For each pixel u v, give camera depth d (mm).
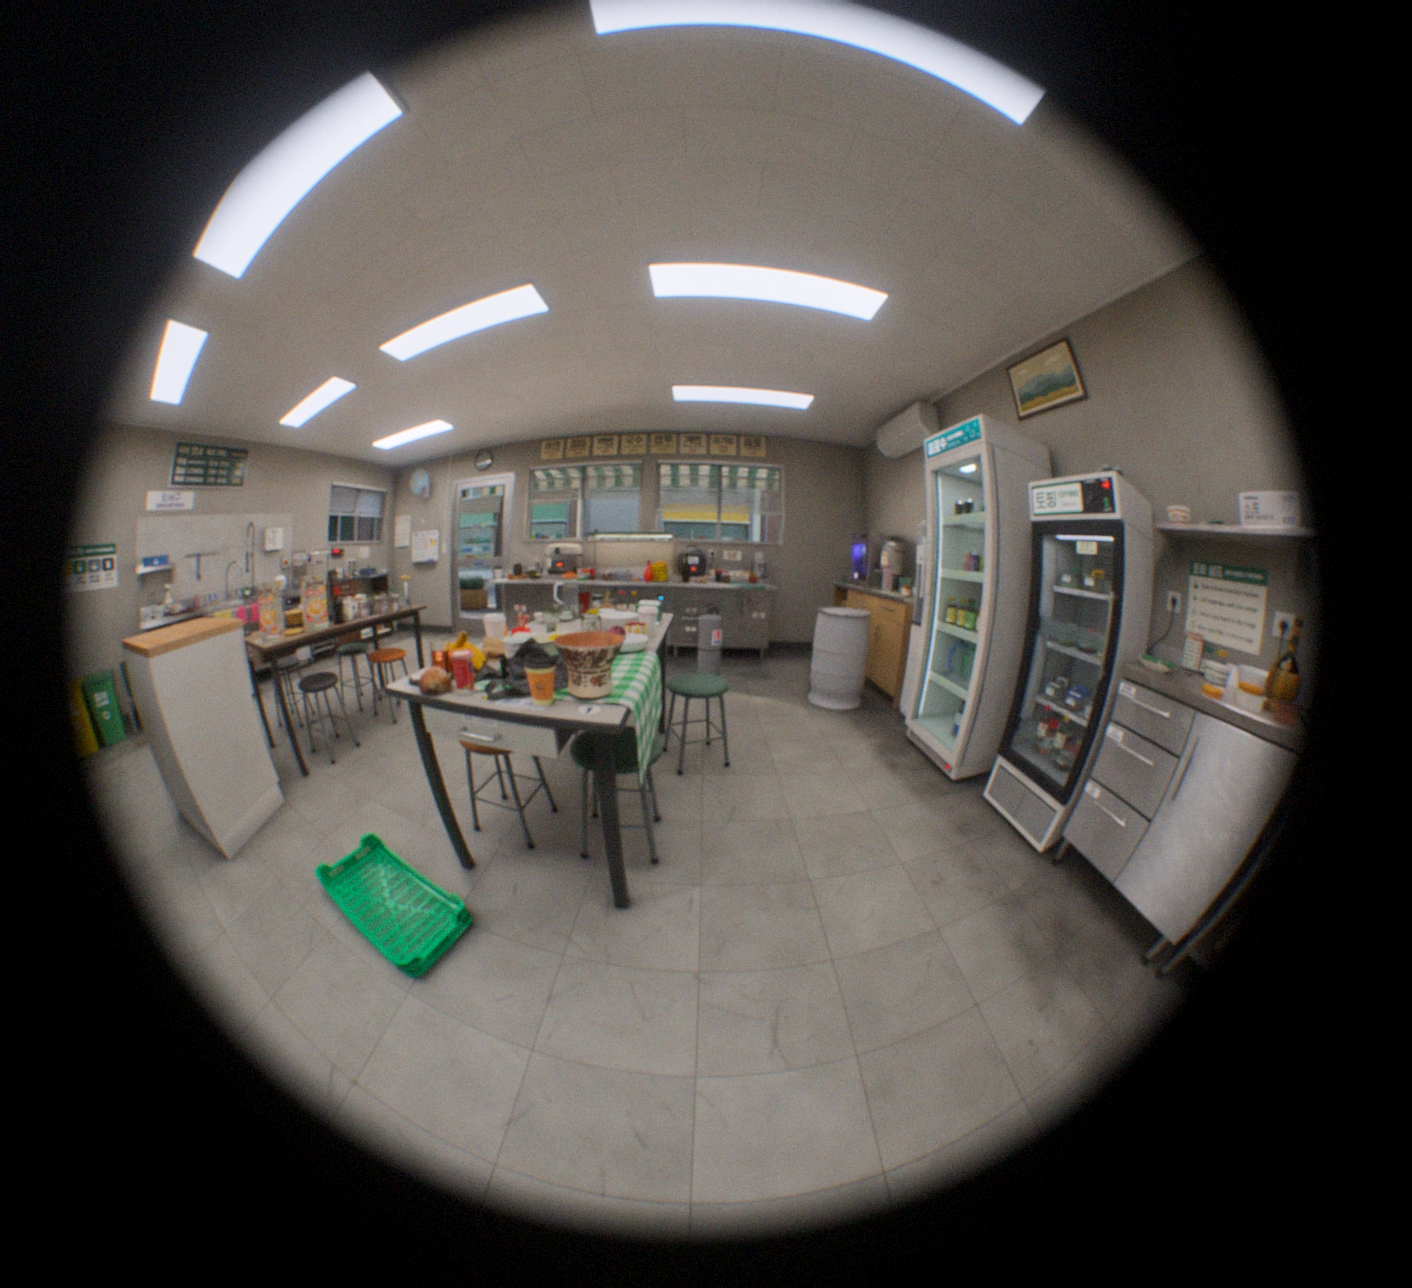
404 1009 237
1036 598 1106
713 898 1010
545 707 825
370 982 252
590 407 3516
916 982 473
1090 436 847
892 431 3019
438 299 1169
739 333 2069
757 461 4358
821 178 537
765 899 993
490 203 570
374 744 1594
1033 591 1124
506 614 4201
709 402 3441
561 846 1220
